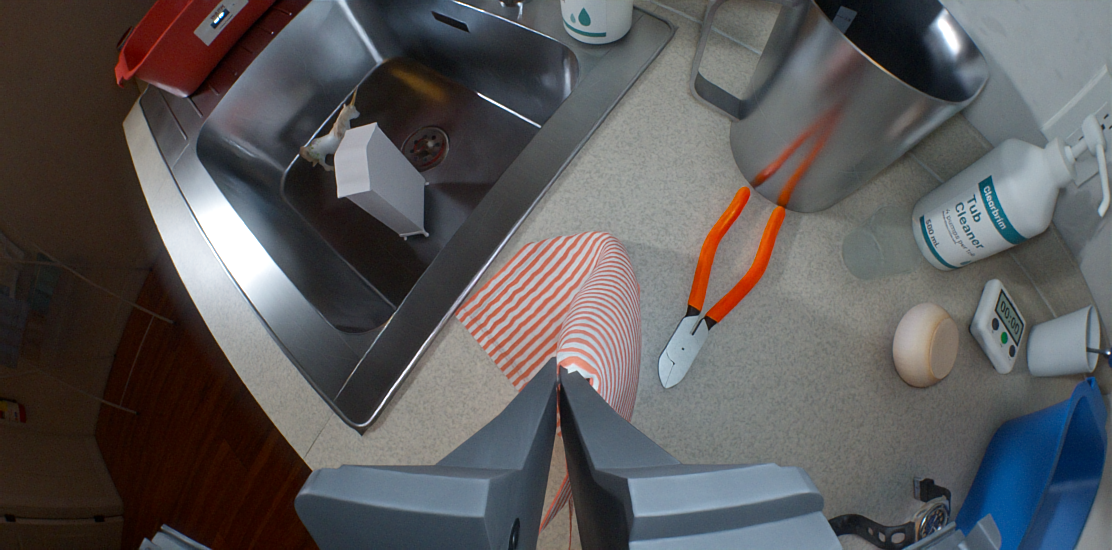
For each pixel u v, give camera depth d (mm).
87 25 614
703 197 323
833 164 225
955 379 250
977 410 236
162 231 395
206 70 448
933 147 280
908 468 238
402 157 482
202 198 393
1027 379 227
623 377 166
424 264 538
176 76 403
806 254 300
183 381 1302
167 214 401
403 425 300
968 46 147
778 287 296
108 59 811
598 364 123
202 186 399
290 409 313
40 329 746
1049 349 194
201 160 415
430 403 303
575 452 87
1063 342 172
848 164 218
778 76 217
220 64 467
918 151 299
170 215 399
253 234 366
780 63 210
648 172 334
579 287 307
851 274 290
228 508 1136
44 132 629
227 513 1130
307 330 329
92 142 918
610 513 55
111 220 1172
